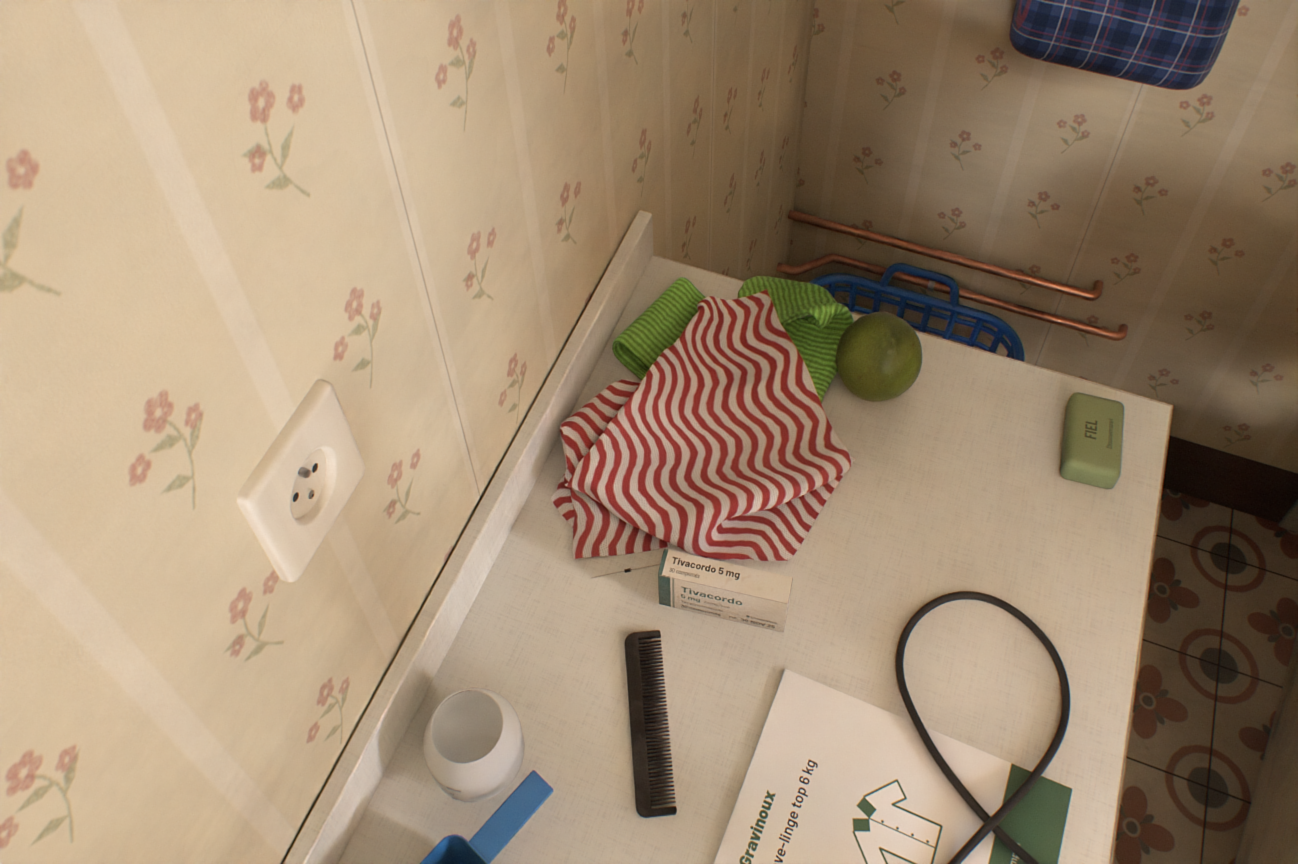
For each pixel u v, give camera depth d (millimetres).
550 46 723
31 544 408
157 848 542
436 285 661
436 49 587
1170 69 1266
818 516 862
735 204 1369
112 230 404
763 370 931
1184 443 1821
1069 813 726
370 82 536
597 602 823
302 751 660
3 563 398
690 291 983
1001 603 809
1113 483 859
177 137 423
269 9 453
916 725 755
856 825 722
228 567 534
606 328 952
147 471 459
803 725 762
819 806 730
